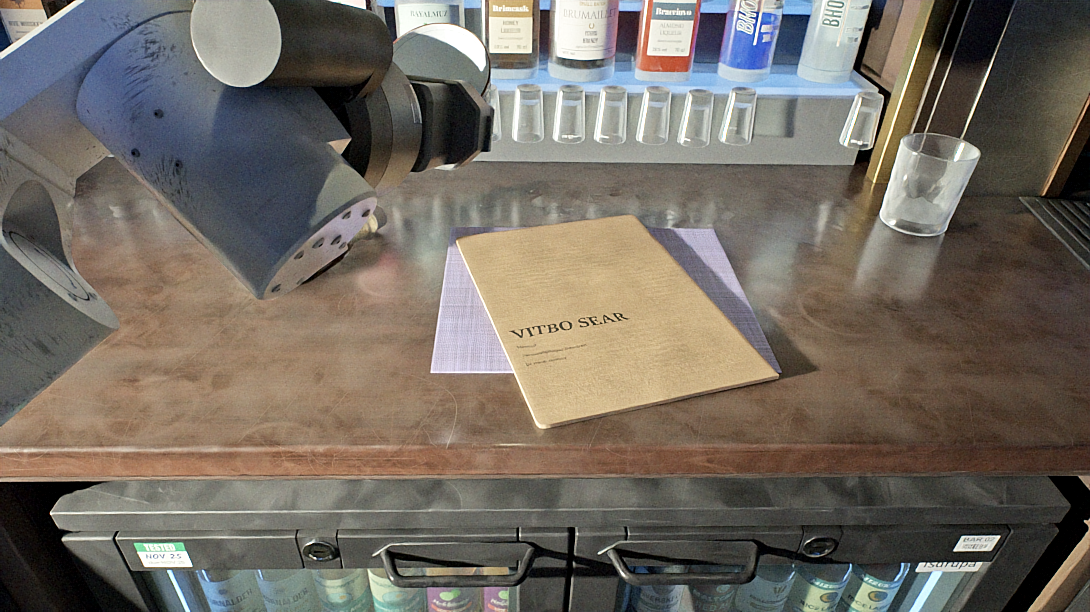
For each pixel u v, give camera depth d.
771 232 0.800
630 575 0.619
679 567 0.717
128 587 0.657
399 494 0.628
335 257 0.699
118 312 0.646
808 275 0.727
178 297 0.668
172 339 0.616
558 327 0.634
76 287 0.275
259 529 0.627
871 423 0.551
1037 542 0.656
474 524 0.627
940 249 0.777
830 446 0.532
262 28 0.236
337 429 0.532
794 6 0.931
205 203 0.260
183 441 0.518
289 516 0.614
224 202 0.258
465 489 0.635
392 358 0.602
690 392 0.568
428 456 0.524
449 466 0.531
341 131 0.300
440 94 0.417
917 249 0.776
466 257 0.729
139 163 0.264
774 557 0.658
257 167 0.258
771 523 0.638
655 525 0.635
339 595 0.793
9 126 0.247
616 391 0.567
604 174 0.916
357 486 0.635
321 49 0.262
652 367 0.592
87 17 0.251
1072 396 0.583
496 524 0.628
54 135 0.269
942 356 0.622
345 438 0.525
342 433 0.529
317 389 0.568
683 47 0.871
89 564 0.635
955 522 0.645
